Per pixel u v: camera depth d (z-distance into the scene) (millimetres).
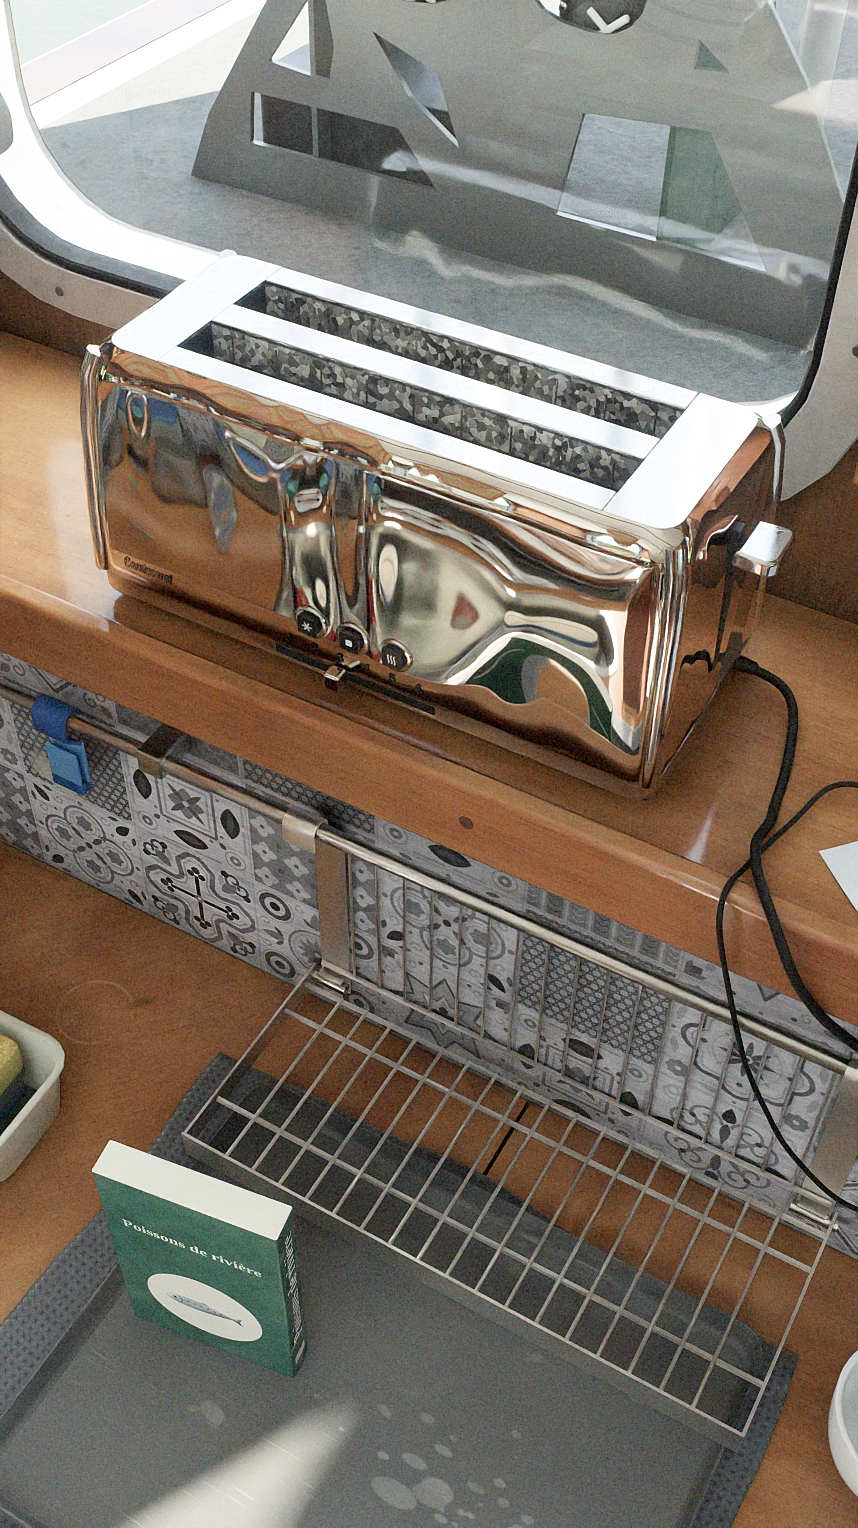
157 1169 847
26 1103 1085
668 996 887
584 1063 1042
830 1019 816
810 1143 968
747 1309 1000
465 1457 924
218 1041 1141
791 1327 991
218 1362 964
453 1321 985
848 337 852
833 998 808
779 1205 1032
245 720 919
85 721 1031
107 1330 977
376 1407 945
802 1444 938
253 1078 1115
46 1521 894
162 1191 838
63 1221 1036
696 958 908
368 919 1065
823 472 915
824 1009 817
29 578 997
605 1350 973
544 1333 935
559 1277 962
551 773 879
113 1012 1158
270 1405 945
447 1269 1011
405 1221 989
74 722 1032
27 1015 1154
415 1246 1022
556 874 861
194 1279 900
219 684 912
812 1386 964
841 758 892
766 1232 1039
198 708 936
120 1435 930
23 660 1004
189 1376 957
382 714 912
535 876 872
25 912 1224
